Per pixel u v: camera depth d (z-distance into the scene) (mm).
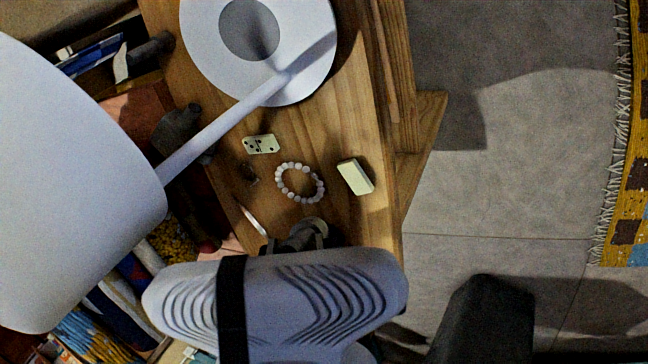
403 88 587
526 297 1131
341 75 355
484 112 856
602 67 619
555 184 866
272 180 502
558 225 934
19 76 106
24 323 116
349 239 509
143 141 653
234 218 610
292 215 532
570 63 662
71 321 443
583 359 1248
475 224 1088
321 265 113
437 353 1038
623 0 492
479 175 976
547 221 947
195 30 373
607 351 1138
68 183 125
